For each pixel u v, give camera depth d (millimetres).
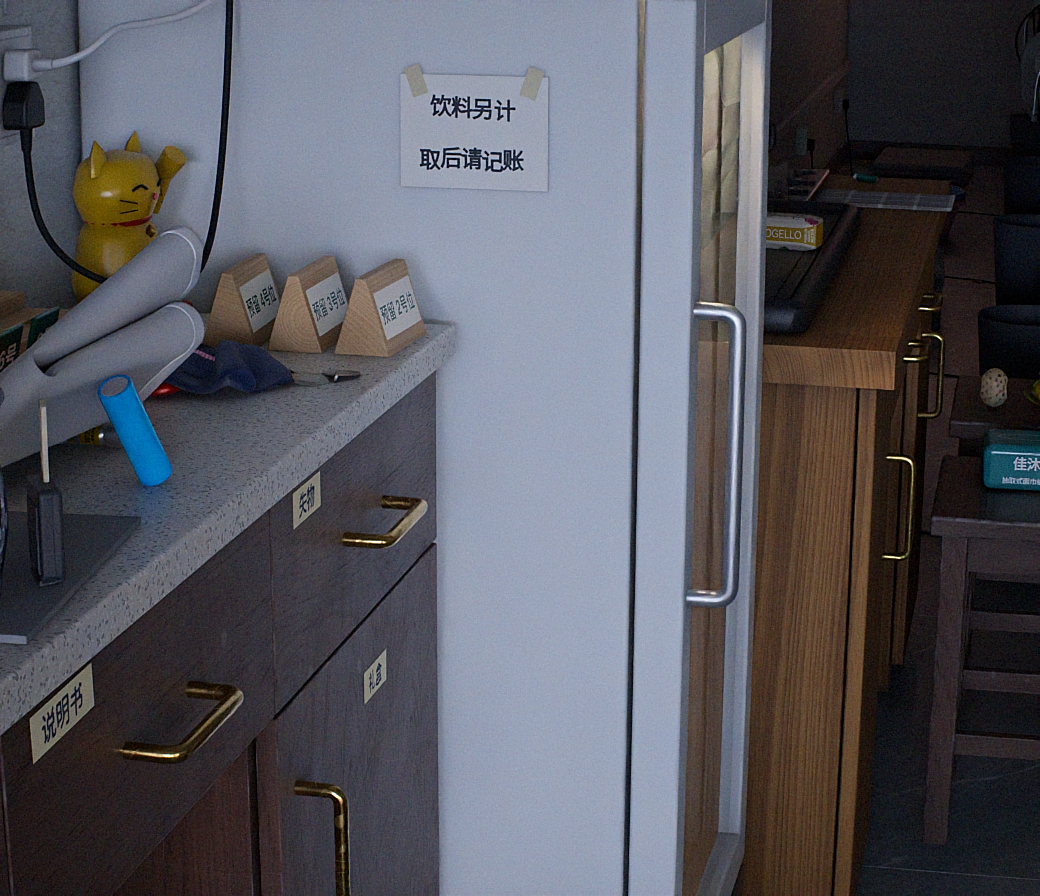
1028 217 6155
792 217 2758
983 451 2848
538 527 1861
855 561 2414
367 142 1812
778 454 2402
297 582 1488
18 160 1765
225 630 1356
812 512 2409
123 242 1730
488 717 1914
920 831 2899
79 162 1882
